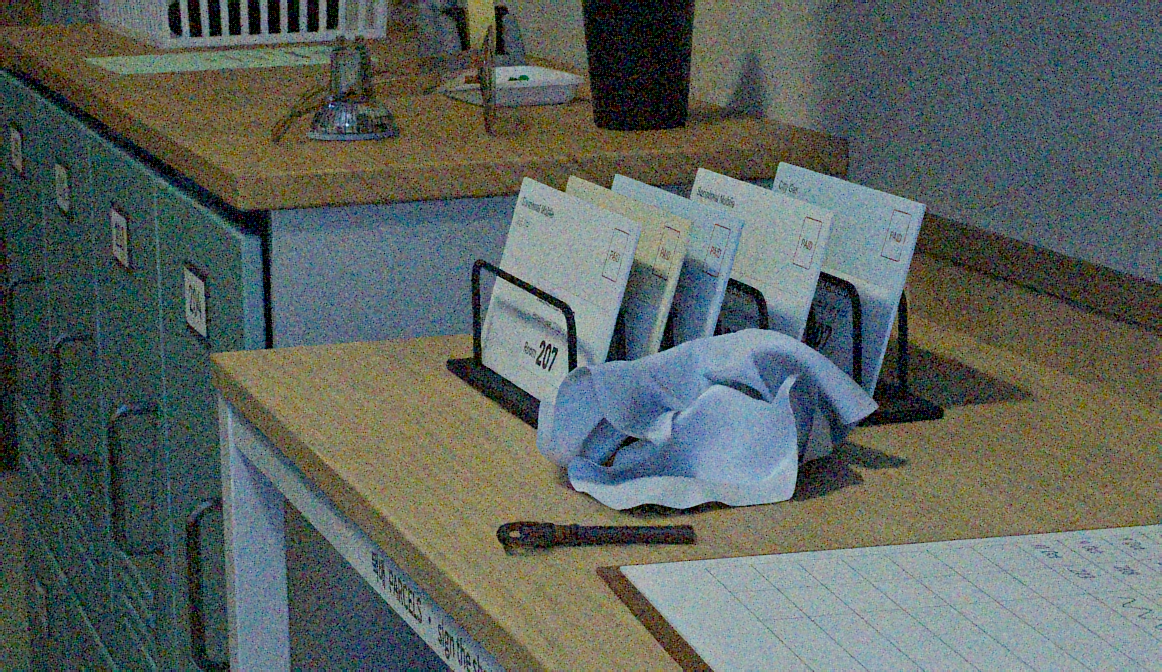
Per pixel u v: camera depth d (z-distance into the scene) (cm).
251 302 172.3
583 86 215.9
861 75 177.5
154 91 219.2
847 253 150.3
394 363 160.8
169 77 230.2
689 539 120.6
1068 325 153.3
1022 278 157.1
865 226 149.0
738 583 112.8
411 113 199.9
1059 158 153.3
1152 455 134.8
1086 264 150.1
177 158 187.9
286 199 170.1
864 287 147.5
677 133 184.7
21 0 568.7
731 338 134.9
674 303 145.4
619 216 141.9
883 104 174.7
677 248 140.3
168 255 196.5
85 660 253.7
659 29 185.1
